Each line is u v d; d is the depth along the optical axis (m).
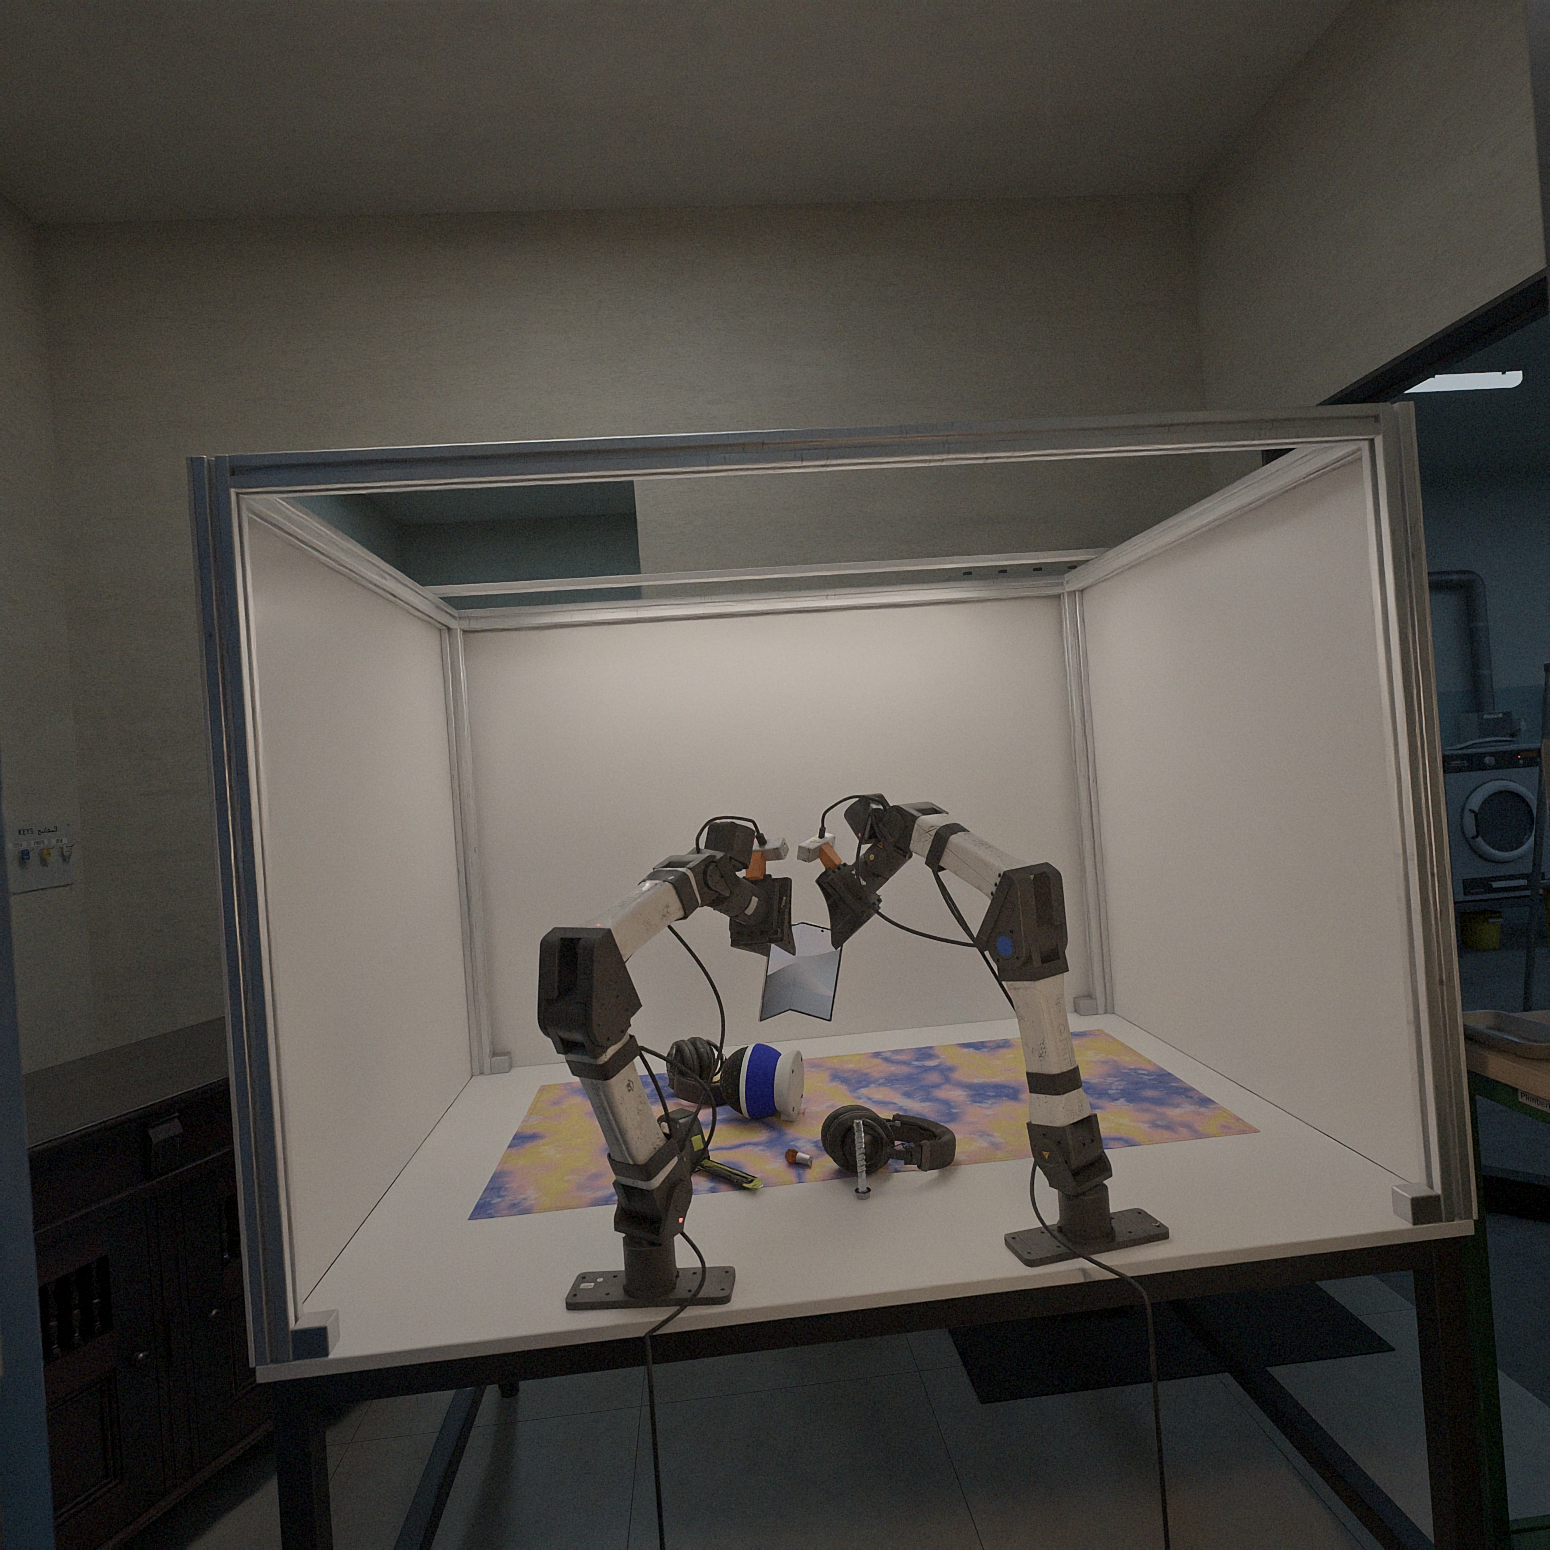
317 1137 1.303
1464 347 1.985
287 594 1.336
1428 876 1.224
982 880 1.306
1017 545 2.757
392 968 1.659
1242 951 1.698
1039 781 2.295
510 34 2.032
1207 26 2.158
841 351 2.724
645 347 2.680
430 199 2.576
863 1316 1.158
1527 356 4.302
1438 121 1.899
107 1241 1.655
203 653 1.095
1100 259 2.787
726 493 2.693
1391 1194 1.294
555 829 2.200
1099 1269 1.173
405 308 2.630
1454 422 5.183
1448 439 5.491
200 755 2.572
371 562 1.593
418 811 1.880
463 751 2.146
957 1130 1.624
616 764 2.213
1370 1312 2.203
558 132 2.349
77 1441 1.599
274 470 1.113
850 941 2.253
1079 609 2.267
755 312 2.706
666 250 2.688
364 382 2.619
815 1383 2.097
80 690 2.550
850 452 1.160
